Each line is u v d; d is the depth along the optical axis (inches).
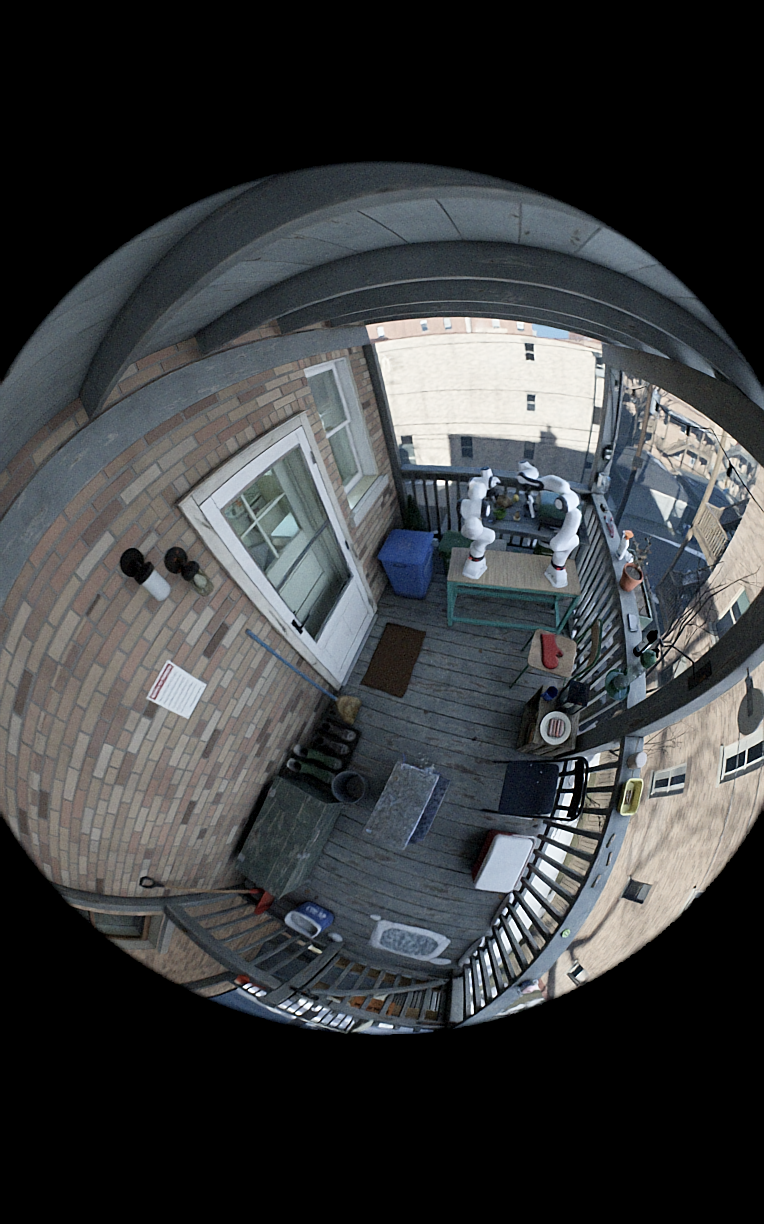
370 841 61.70
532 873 39.30
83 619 22.60
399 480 110.46
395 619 111.82
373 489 94.05
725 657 12.20
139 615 32.20
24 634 12.33
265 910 40.48
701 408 10.81
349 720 86.01
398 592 116.84
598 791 33.88
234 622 52.23
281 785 61.94
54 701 16.36
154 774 32.93
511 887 34.95
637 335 13.27
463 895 43.69
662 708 23.98
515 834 50.93
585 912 11.94
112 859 14.61
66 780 14.04
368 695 94.07
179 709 40.07
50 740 13.71
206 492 38.55
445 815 63.34
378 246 10.34
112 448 20.56
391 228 6.51
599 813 29.09
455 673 92.24
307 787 69.23
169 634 38.02
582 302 14.86
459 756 74.37
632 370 27.52
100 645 25.63
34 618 14.21
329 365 63.71
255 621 57.68
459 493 104.47
